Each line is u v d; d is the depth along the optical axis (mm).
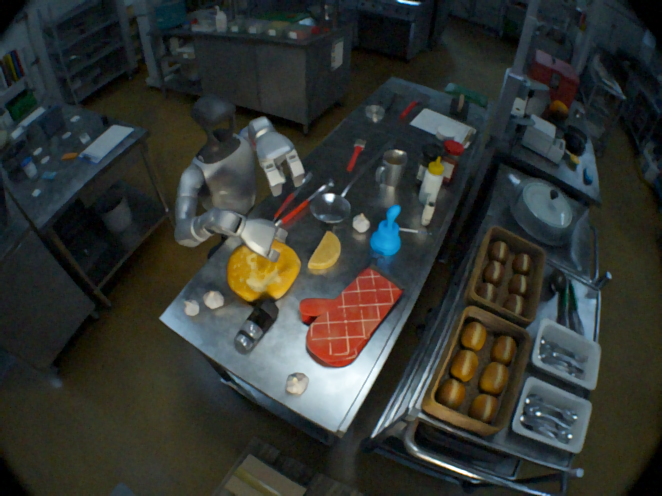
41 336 1393
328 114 3217
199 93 3156
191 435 1512
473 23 6080
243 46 2490
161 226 2338
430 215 1175
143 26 2962
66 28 2899
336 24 2450
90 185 1432
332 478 1422
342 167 1394
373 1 3562
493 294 943
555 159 1461
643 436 1319
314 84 2596
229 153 1057
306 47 2242
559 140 1473
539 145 1478
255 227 848
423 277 993
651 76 3624
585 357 842
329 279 1078
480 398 769
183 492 1312
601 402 1549
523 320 867
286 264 1058
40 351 1400
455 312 969
